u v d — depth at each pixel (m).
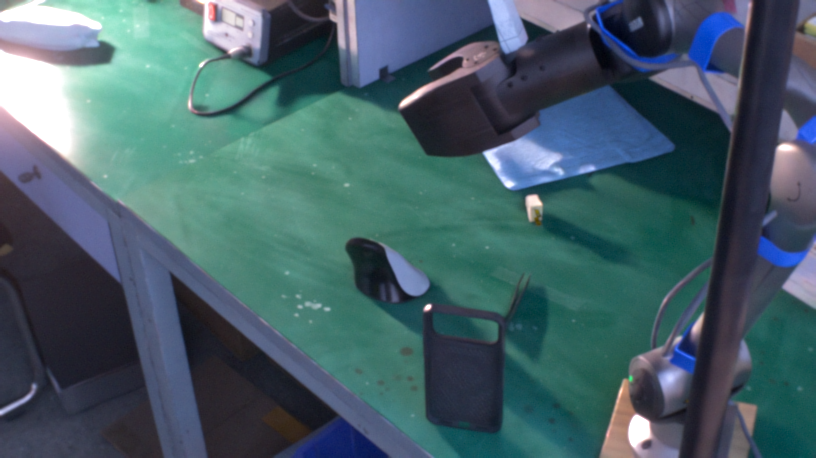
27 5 2.147
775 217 0.956
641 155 1.707
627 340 1.420
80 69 1.959
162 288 1.738
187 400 1.880
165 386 1.851
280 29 1.926
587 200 1.635
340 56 1.868
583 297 1.482
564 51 1.143
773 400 1.336
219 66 1.951
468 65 1.192
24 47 2.025
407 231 1.590
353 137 1.764
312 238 1.583
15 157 1.965
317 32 1.994
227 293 1.506
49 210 1.941
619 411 1.318
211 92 1.889
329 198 1.650
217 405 2.449
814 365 1.377
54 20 1.994
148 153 1.762
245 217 1.620
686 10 1.029
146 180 1.709
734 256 0.505
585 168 1.688
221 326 2.563
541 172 1.679
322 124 1.792
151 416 2.426
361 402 1.356
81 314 2.567
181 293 2.673
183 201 1.651
